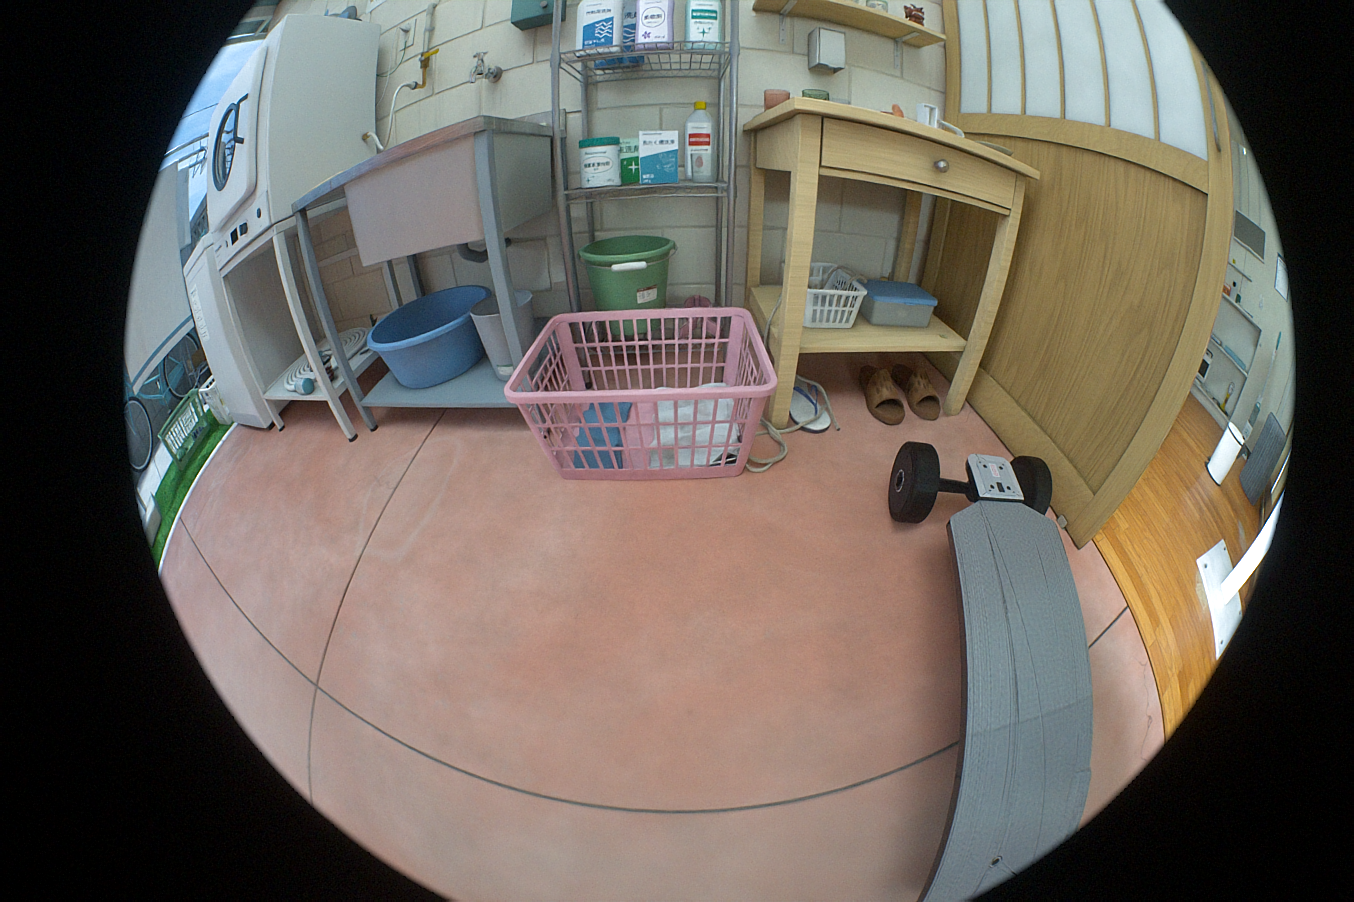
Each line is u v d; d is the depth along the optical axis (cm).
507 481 73.7
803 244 65.8
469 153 51.5
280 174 34.8
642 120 92.4
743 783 27.0
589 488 74.2
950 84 78.3
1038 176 53.2
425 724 25.2
